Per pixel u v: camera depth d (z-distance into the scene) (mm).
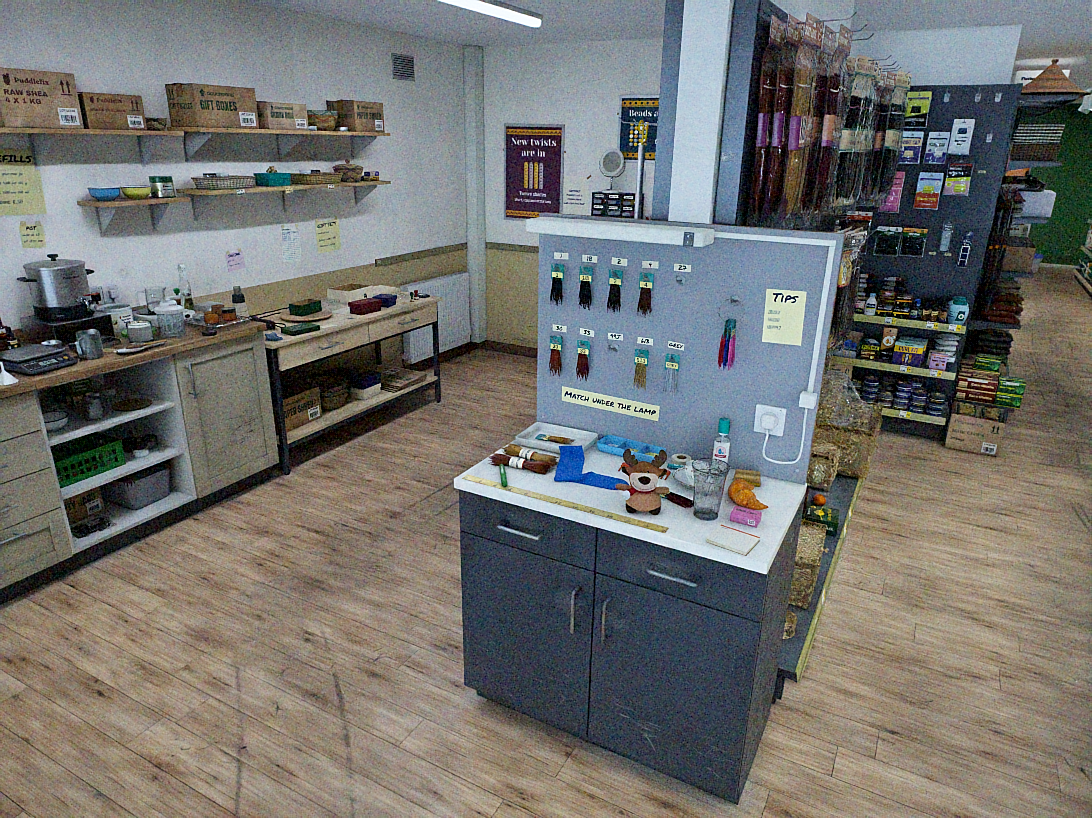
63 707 2378
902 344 4657
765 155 2049
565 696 2172
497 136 5838
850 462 3783
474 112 5728
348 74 4654
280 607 2904
